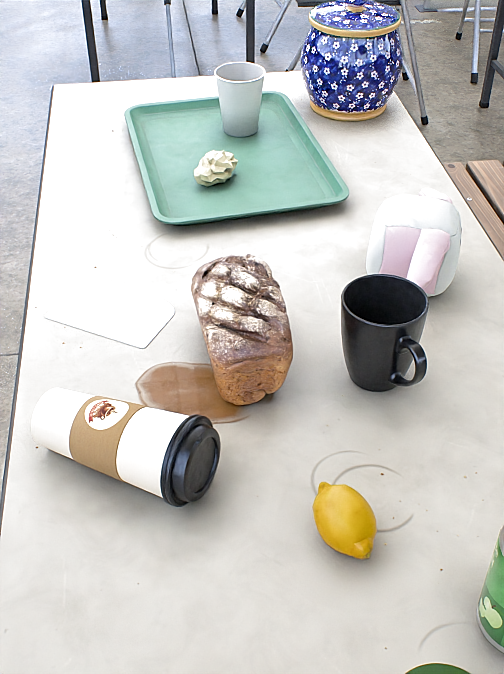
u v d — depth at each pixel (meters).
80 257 1.057
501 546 0.587
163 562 0.705
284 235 1.094
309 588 0.685
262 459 0.794
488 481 0.771
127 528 0.733
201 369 0.893
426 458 0.794
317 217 1.128
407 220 0.929
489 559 0.706
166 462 0.701
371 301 0.866
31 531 0.731
